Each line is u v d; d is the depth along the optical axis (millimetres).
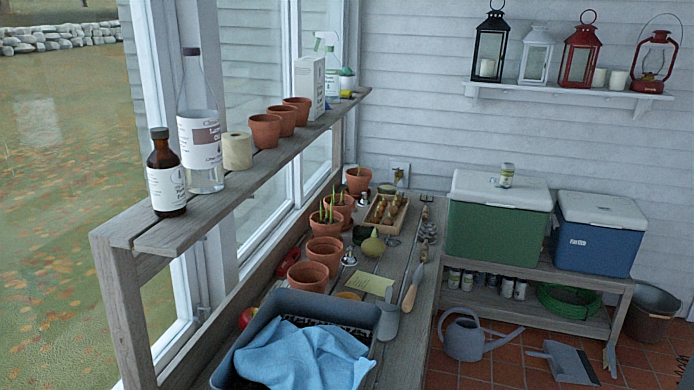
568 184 2571
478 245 2409
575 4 2237
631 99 2306
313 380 993
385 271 1535
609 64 2289
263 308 1155
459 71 2495
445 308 2630
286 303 1233
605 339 2435
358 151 2843
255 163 1086
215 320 1145
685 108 2274
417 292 1431
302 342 1099
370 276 1505
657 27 2184
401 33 2499
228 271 1367
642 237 2212
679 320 2677
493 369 2289
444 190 2779
